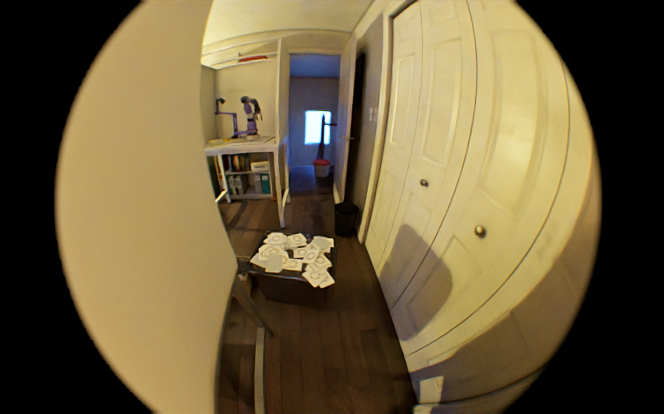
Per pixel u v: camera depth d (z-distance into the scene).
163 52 0.099
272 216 2.003
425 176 0.729
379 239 1.300
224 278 0.391
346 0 0.799
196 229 0.291
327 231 1.823
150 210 0.159
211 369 0.190
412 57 0.651
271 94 1.612
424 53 0.542
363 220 1.582
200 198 0.312
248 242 1.579
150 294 0.126
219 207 2.090
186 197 0.259
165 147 0.186
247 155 2.157
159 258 0.168
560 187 0.113
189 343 0.167
